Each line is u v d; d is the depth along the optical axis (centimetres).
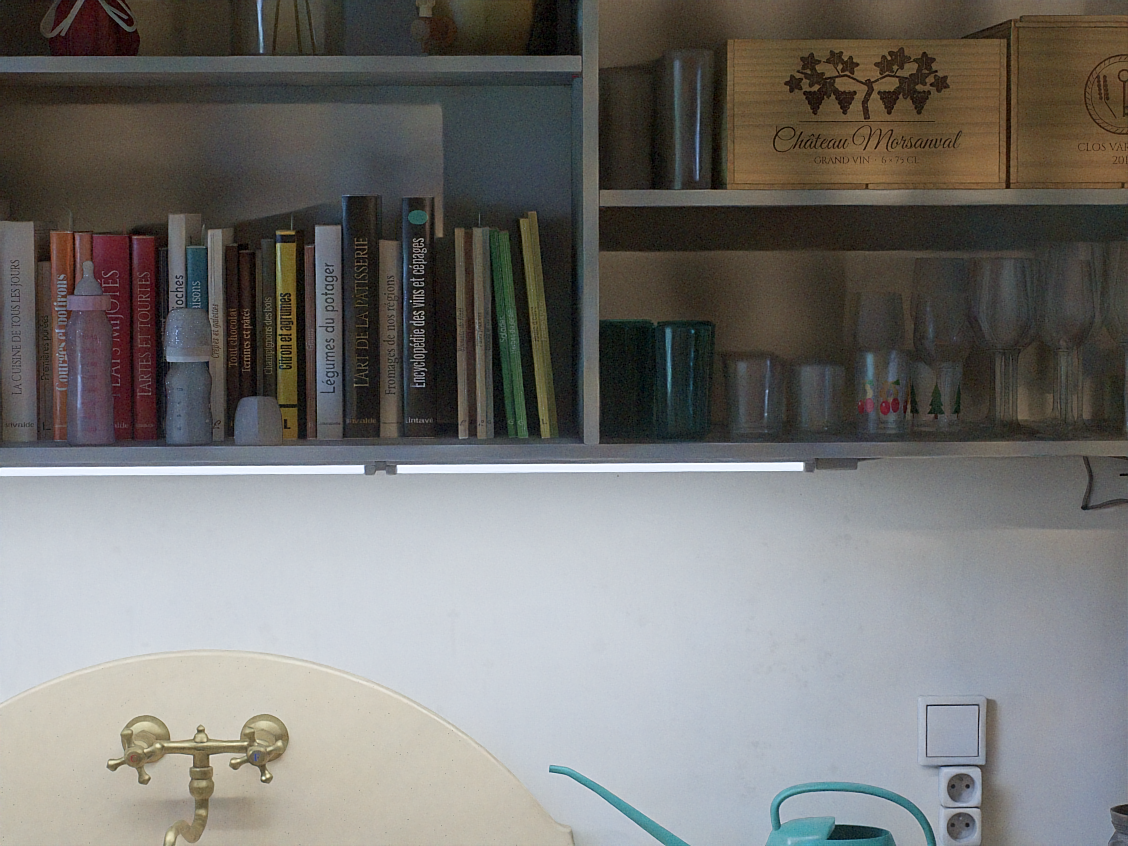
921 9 356.5
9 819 356.7
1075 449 324.9
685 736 362.1
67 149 353.9
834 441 325.3
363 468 327.1
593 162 320.5
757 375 359.1
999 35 329.4
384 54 354.5
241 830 357.9
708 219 357.5
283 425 330.1
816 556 361.1
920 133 322.8
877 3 356.3
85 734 356.2
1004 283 359.4
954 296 359.3
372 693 357.2
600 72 355.6
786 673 362.0
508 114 355.6
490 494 359.0
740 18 355.8
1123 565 362.6
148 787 357.0
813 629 361.7
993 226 358.9
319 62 319.0
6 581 357.5
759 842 363.5
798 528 360.7
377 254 330.2
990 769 363.9
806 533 360.8
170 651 357.8
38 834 356.9
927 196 322.6
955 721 361.8
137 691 356.1
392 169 355.5
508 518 359.3
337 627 359.5
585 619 360.6
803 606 361.5
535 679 360.9
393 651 359.9
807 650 361.9
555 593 360.2
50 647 358.3
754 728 362.4
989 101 322.7
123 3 329.1
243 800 357.6
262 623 359.1
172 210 354.9
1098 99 323.1
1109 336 360.4
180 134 354.2
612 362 358.3
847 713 362.7
